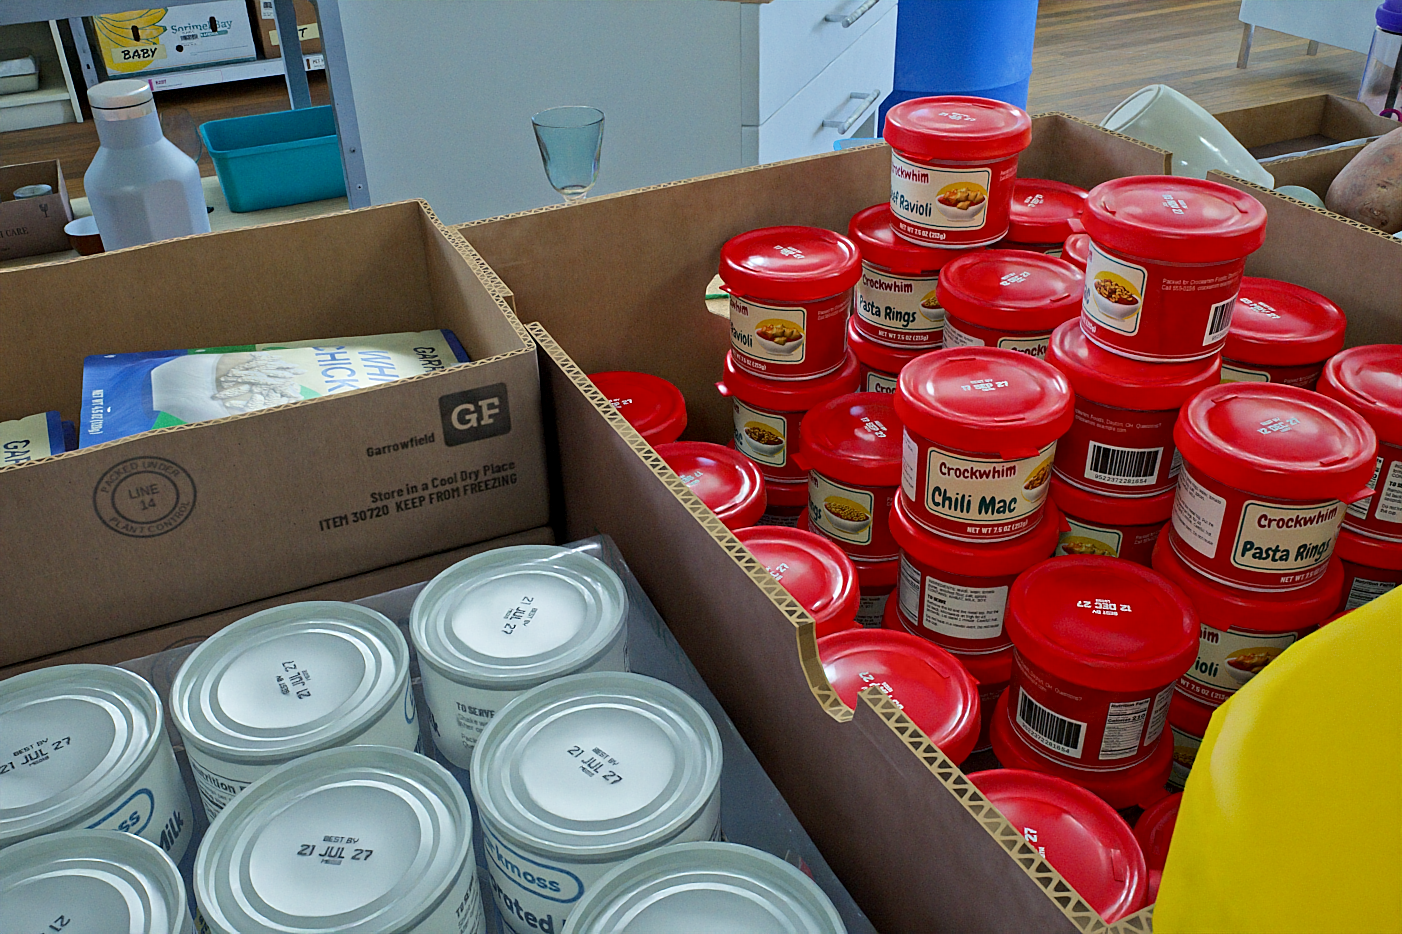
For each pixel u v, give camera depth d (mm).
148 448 458
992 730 567
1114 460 584
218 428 466
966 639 593
